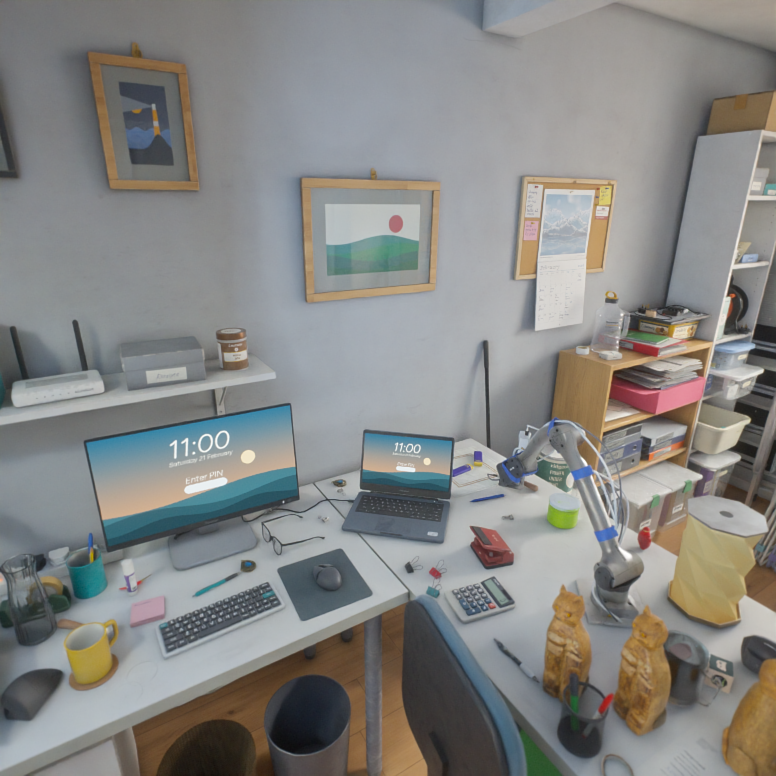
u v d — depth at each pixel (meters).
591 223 2.257
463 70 1.726
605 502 2.429
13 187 1.207
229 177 1.445
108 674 1.101
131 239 1.365
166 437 1.352
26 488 1.410
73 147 1.244
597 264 2.358
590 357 2.279
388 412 1.991
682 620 1.254
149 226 1.378
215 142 1.401
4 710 1.016
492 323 2.138
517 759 0.788
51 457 1.420
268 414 1.477
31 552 1.465
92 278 1.345
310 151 1.541
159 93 1.289
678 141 2.416
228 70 1.366
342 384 1.843
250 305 1.584
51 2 1.147
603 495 2.401
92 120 1.247
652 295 2.673
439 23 1.633
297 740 1.664
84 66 1.209
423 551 1.502
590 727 0.914
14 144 1.185
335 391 1.837
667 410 2.521
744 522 1.180
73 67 1.200
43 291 1.298
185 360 1.344
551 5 1.497
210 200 1.437
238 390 1.645
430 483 1.739
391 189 1.690
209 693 1.868
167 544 1.530
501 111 1.853
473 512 1.694
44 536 1.471
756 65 2.556
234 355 1.441
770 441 2.826
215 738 1.489
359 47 1.526
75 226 1.292
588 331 2.485
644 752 0.951
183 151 1.357
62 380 1.273
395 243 1.771
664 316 2.469
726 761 0.928
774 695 0.848
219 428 1.416
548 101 1.950
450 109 1.743
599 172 2.204
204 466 1.421
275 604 1.279
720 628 1.231
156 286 1.430
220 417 1.411
